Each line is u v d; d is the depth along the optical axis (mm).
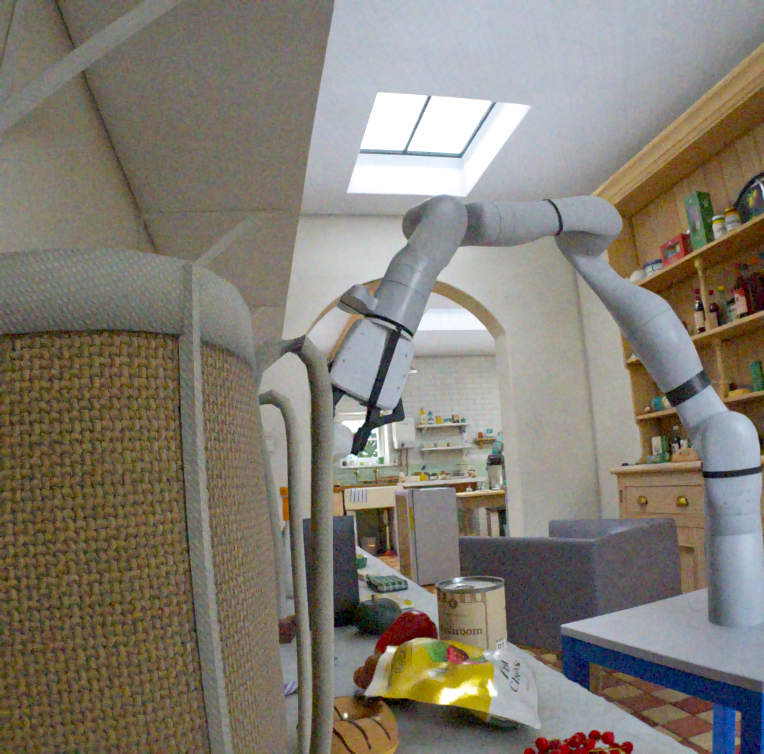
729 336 2840
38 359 93
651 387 3523
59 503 92
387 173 3955
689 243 2939
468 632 615
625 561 2177
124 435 98
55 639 88
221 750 99
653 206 3443
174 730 95
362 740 439
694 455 2750
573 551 2146
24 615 87
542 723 499
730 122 2540
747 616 815
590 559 2086
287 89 865
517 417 4222
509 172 3696
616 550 2154
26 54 551
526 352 4311
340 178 3675
